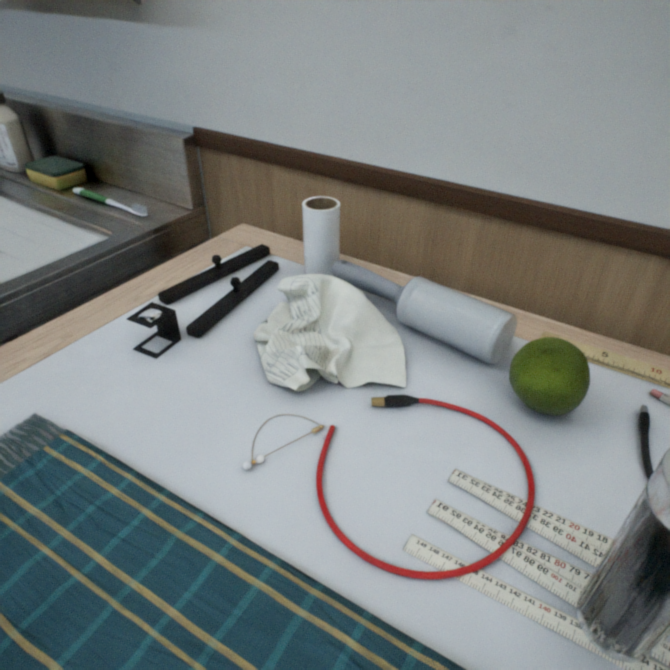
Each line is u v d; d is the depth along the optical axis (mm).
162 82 820
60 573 357
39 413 491
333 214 643
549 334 599
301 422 486
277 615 336
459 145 610
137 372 541
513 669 319
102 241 783
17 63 1003
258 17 672
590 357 565
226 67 738
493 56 544
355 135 678
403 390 523
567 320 642
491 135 584
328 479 433
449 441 469
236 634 326
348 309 587
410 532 395
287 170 768
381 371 531
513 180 595
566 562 375
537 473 441
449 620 343
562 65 515
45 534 380
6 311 669
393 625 340
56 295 721
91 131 928
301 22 643
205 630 327
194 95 796
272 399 511
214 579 355
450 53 566
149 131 845
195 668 310
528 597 355
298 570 361
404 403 498
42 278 696
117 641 322
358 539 389
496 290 675
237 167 820
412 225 697
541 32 511
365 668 311
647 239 542
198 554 369
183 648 319
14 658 314
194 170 854
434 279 719
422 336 598
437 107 602
